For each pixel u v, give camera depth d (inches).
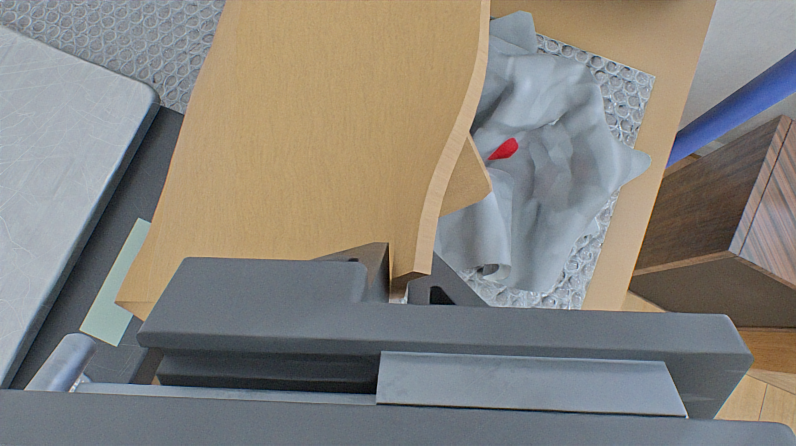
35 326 10.31
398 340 2.65
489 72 10.66
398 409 2.32
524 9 14.18
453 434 2.22
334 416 2.29
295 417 2.29
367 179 5.92
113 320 10.74
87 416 2.30
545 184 12.05
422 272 3.99
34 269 10.36
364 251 4.52
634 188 13.14
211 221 7.38
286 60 6.97
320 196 6.39
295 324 2.74
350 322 2.75
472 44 4.88
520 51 12.28
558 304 12.43
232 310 2.82
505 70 10.49
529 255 11.92
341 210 6.16
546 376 2.58
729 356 2.60
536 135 11.84
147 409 2.32
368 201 5.87
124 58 13.51
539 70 10.52
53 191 10.69
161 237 8.00
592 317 2.78
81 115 11.03
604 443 2.19
